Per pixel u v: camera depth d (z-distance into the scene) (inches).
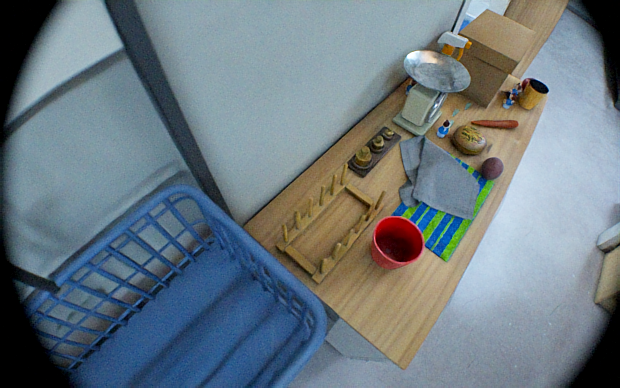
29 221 10.21
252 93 17.25
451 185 29.04
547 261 61.08
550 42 119.45
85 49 7.76
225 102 15.93
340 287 24.02
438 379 48.06
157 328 16.46
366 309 23.15
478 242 26.81
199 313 17.15
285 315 17.41
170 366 15.38
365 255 25.65
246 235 12.56
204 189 16.84
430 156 31.46
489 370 48.81
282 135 22.96
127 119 11.75
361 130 33.93
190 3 10.82
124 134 12.05
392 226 24.73
